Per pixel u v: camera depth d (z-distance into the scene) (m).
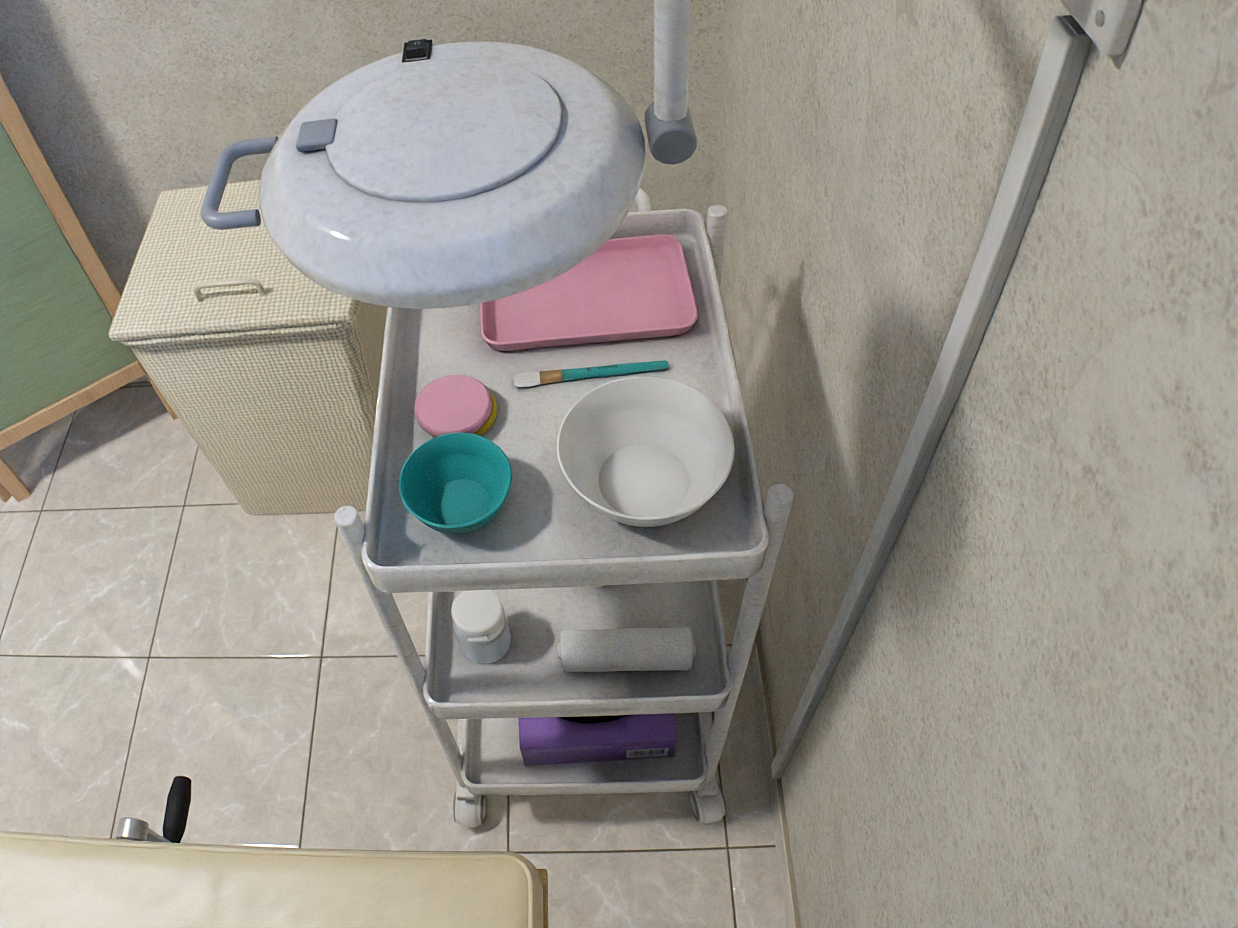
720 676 1.038
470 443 0.858
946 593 0.675
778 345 1.227
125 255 1.852
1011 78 0.512
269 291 1.422
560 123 0.499
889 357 0.782
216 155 1.654
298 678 1.636
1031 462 0.528
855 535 0.915
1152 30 0.367
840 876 0.996
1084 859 0.461
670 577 0.777
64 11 1.431
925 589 0.720
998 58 0.525
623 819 1.407
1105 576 0.447
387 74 0.554
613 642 1.038
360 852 0.798
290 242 0.496
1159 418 0.393
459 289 0.462
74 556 1.869
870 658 0.877
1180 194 0.363
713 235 0.983
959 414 0.636
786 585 1.259
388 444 0.912
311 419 1.592
